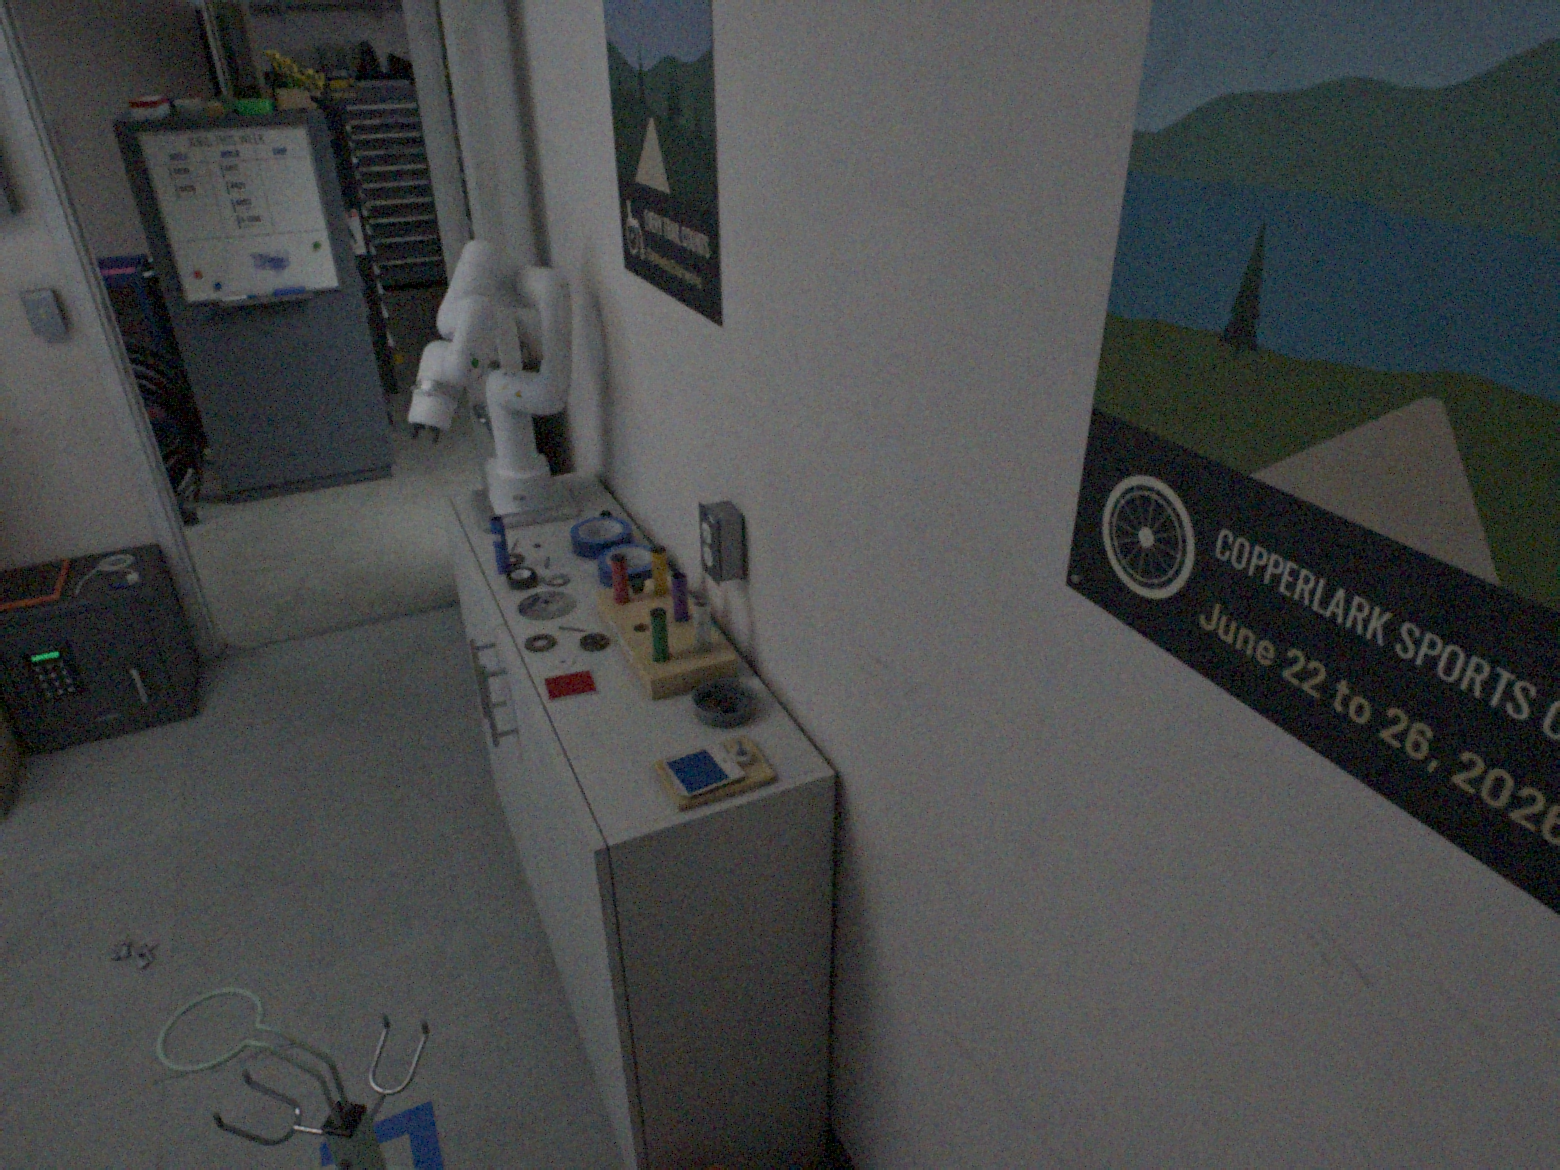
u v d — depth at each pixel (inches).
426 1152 71.75
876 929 54.31
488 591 71.53
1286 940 27.62
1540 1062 21.67
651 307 66.13
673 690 59.95
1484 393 19.63
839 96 39.16
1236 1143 31.33
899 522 42.24
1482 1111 23.22
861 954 57.15
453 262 114.00
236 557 153.64
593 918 54.32
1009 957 41.80
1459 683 21.39
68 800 105.07
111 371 109.57
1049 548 33.40
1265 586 25.51
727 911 54.92
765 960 58.23
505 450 79.96
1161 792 30.98
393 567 150.41
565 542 78.11
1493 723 20.90
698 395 61.54
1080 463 31.07
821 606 51.55
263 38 290.43
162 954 87.39
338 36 297.97
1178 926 31.62
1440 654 21.64
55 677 108.49
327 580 146.99
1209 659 27.80
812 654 54.04
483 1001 83.01
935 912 47.25
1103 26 26.44
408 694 121.56
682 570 72.88
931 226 35.49
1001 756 38.96
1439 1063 24.00
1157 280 26.53
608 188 69.01
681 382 63.92
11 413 107.68
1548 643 19.56
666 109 55.71
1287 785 26.41
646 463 75.34
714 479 62.24
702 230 54.78
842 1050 63.84
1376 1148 26.31
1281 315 23.37
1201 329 25.57
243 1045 57.75
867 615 46.93
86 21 172.97
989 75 30.95
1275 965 28.19
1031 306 31.55
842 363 43.75
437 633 133.83
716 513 58.94
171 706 115.91
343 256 161.33
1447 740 21.92
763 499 55.58
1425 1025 24.13
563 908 67.43
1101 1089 37.65
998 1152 46.72
